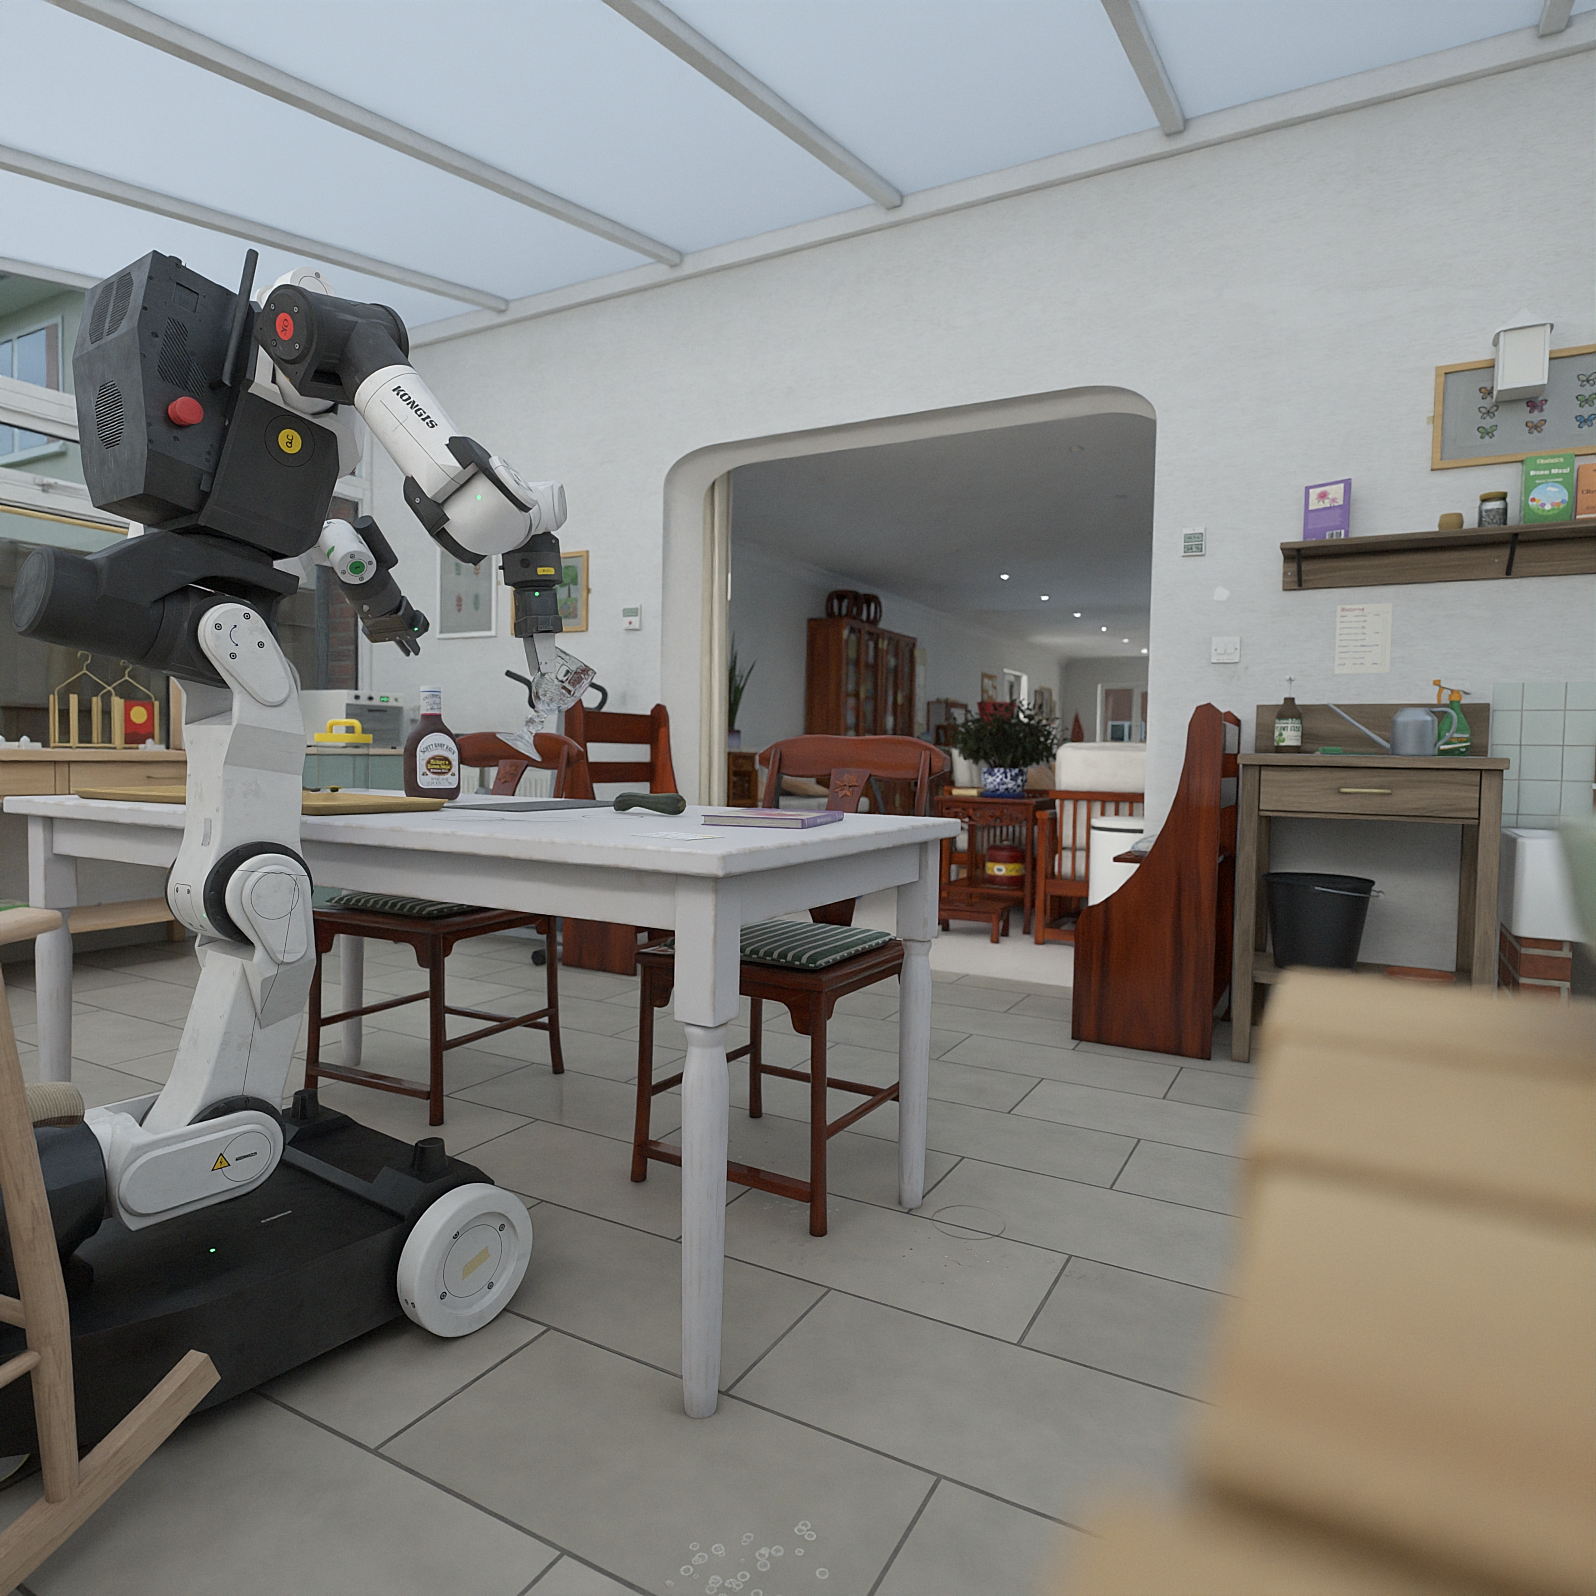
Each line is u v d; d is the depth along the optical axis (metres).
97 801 1.891
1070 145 3.417
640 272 4.300
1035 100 3.083
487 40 2.576
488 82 2.778
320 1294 1.310
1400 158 3.005
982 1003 3.416
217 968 1.411
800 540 8.340
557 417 4.601
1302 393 3.146
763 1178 1.797
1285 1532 0.078
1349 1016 0.221
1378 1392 0.089
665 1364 1.372
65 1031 2.019
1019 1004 3.412
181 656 1.306
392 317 1.312
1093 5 2.594
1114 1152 2.143
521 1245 1.497
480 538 1.289
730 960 1.250
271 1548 1.045
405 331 1.319
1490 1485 0.078
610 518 4.470
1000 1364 1.386
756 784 7.401
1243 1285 0.108
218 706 1.456
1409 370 3.008
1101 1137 2.226
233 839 1.366
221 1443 1.200
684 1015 1.241
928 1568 1.036
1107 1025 2.942
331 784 4.360
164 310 1.231
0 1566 0.938
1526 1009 0.231
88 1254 1.303
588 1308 1.506
